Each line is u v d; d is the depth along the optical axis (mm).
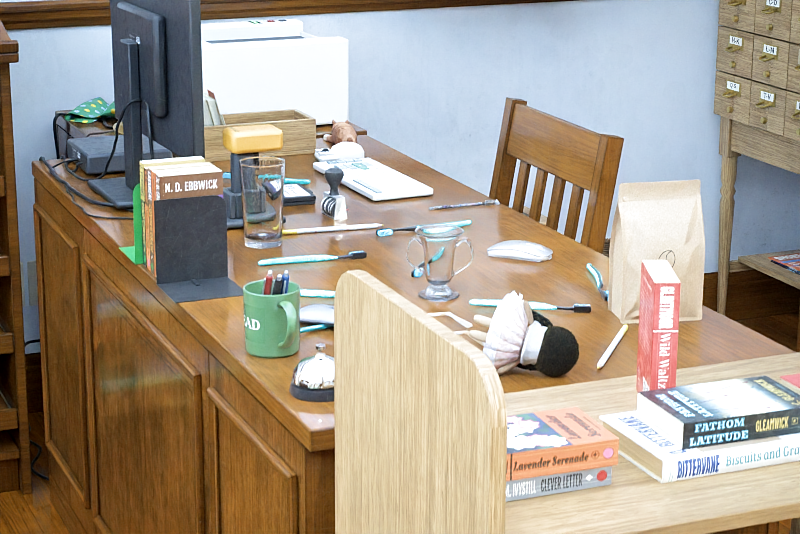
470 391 1839
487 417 1807
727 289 5250
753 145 4934
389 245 3162
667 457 2028
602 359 2545
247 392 2533
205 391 2734
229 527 2687
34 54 4313
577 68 4895
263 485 2507
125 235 3218
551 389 2329
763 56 4771
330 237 3212
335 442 2234
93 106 4262
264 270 3005
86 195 3508
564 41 4858
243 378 2541
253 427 2524
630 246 2704
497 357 2484
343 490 2225
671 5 4959
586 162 3348
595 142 3322
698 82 5055
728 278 5250
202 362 2733
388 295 2034
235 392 2588
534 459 1973
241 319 2744
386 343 2041
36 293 4458
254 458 2534
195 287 2903
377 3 4607
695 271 2726
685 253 2708
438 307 2809
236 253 3106
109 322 3283
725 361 2565
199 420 2761
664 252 2703
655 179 5081
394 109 4714
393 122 4723
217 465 2700
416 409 1978
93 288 3377
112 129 4124
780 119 4747
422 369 1951
